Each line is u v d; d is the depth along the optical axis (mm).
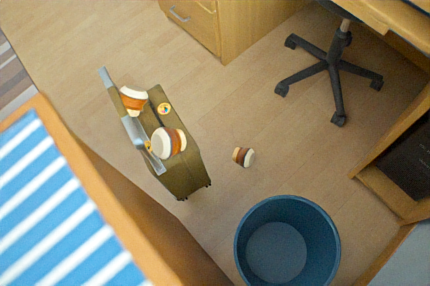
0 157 306
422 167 766
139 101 711
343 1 533
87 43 1375
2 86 1315
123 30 1386
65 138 314
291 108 1153
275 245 957
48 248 264
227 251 966
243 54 1272
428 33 462
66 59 1348
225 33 1089
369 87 1165
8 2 1577
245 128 1135
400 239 886
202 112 1176
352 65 1092
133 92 703
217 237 986
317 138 1097
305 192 1022
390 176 919
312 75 1117
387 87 1159
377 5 493
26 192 288
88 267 255
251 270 931
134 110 720
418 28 467
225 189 1049
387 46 1239
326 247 774
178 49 1310
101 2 1485
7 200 286
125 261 255
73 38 1399
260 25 1215
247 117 1152
